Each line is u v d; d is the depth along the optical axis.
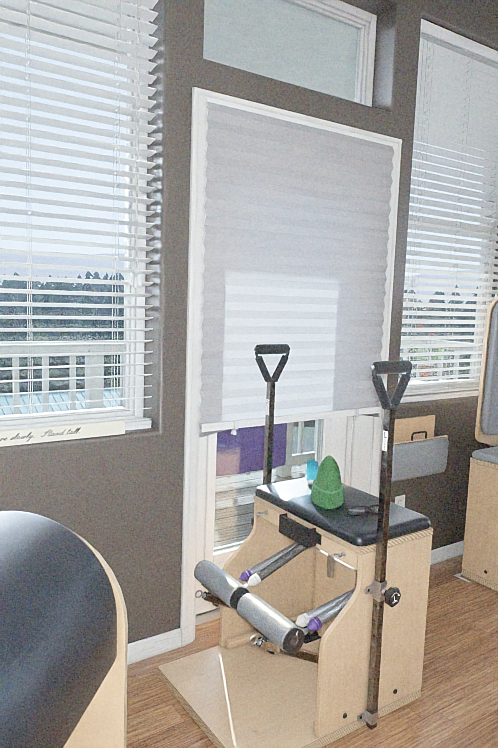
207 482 2.520
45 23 1.892
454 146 3.026
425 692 2.129
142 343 2.271
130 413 2.290
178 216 2.152
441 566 3.159
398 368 1.792
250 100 2.262
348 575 2.344
